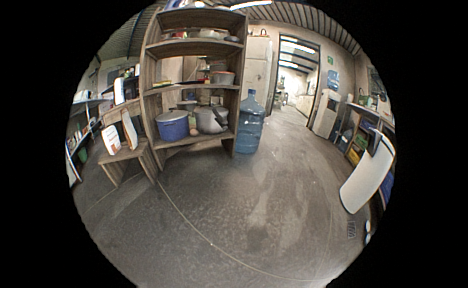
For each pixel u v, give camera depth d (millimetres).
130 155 327
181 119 498
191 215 387
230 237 322
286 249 252
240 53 392
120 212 249
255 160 769
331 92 975
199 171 628
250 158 785
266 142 1029
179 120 490
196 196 478
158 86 339
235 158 771
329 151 1036
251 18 850
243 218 402
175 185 512
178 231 307
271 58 1306
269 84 1739
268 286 101
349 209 279
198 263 203
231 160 748
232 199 487
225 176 616
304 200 469
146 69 279
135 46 990
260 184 580
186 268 170
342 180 566
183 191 490
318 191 511
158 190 458
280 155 851
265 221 387
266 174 652
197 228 339
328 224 291
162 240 246
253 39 933
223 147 883
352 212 247
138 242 180
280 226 357
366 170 210
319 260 128
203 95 2110
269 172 669
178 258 200
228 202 471
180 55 413
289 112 3173
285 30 838
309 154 911
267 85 1527
